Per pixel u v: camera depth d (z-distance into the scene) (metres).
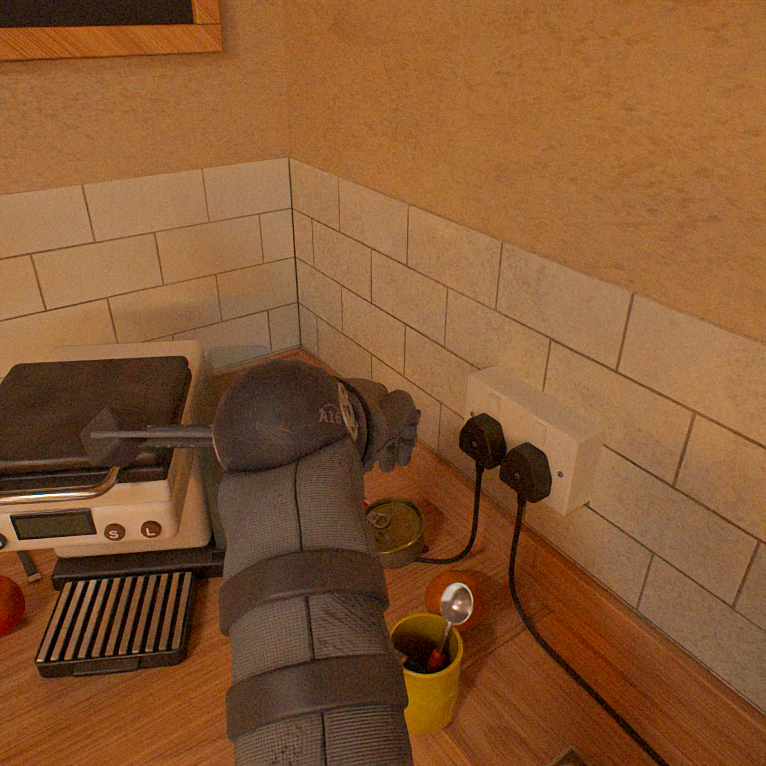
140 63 0.786
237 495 0.263
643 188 0.504
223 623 0.242
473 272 0.683
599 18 0.493
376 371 0.909
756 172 0.433
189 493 0.706
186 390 0.654
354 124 0.794
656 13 0.457
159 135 0.833
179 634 0.659
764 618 0.517
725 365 0.483
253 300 1.003
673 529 0.566
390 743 0.215
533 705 0.626
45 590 0.738
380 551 0.743
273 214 0.962
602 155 0.525
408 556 0.759
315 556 0.236
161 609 0.688
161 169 0.852
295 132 0.917
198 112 0.848
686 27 0.444
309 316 1.033
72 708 0.618
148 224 0.865
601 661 0.668
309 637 0.222
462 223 0.686
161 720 0.609
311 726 0.208
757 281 0.453
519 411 0.628
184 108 0.836
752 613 0.525
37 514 0.549
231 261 0.955
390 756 0.211
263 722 0.210
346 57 0.769
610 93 0.504
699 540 0.547
